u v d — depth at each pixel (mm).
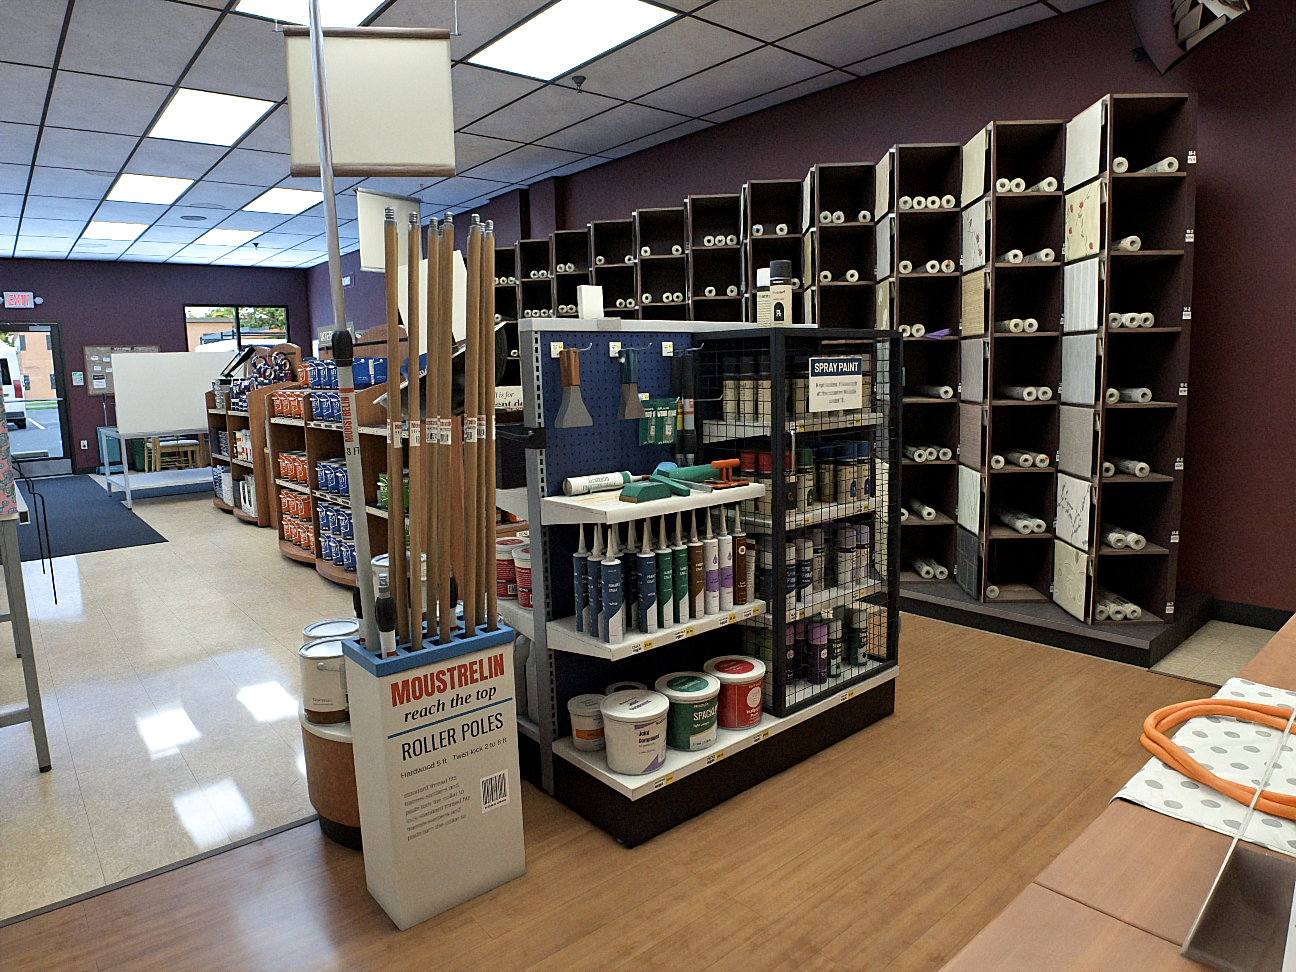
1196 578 3772
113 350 11160
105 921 1806
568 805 2315
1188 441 3741
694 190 6049
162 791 2410
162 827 2210
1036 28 4047
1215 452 3658
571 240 6418
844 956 1675
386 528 4594
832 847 2072
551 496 2259
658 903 1871
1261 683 1087
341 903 1884
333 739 2045
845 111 4977
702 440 2592
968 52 4337
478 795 1887
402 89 3425
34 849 2091
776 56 4496
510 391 4100
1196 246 3623
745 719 2367
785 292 2386
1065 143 3435
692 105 5338
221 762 2599
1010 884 1887
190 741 2753
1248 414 3540
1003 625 3636
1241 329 3524
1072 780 2350
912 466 4576
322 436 5109
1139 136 3438
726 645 2780
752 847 2085
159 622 4137
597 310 2395
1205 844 729
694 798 2230
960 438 3961
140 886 1941
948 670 3247
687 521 2609
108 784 2450
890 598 2811
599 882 1955
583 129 5820
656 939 1748
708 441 2578
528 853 2082
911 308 4460
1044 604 3679
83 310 10887
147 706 3056
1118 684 3034
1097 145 3137
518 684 2496
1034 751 2540
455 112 5329
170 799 2363
